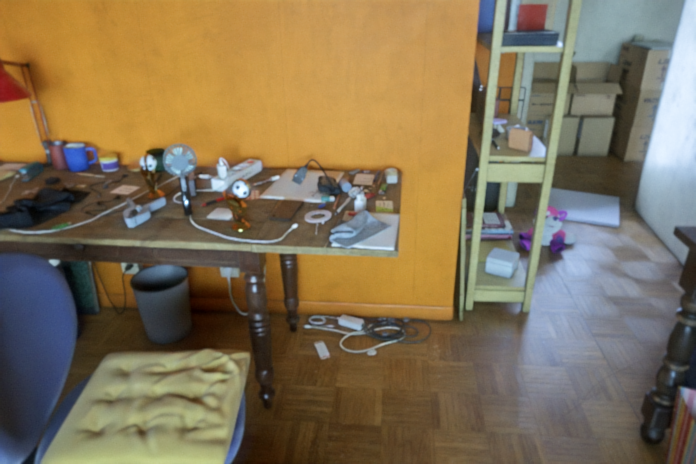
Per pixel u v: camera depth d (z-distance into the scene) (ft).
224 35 6.281
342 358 7.008
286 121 6.678
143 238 4.986
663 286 8.548
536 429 5.863
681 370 5.148
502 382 6.554
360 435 5.815
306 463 5.485
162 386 4.186
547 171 6.950
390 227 5.115
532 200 11.939
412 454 5.573
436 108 6.445
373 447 5.663
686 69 9.395
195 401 4.076
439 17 5.991
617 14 14.475
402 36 6.114
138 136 6.940
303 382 6.596
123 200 5.866
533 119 14.959
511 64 10.344
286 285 7.135
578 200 11.734
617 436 5.760
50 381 4.086
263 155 6.906
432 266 7.418
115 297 8.106
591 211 11.171
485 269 8.324
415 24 6.045
